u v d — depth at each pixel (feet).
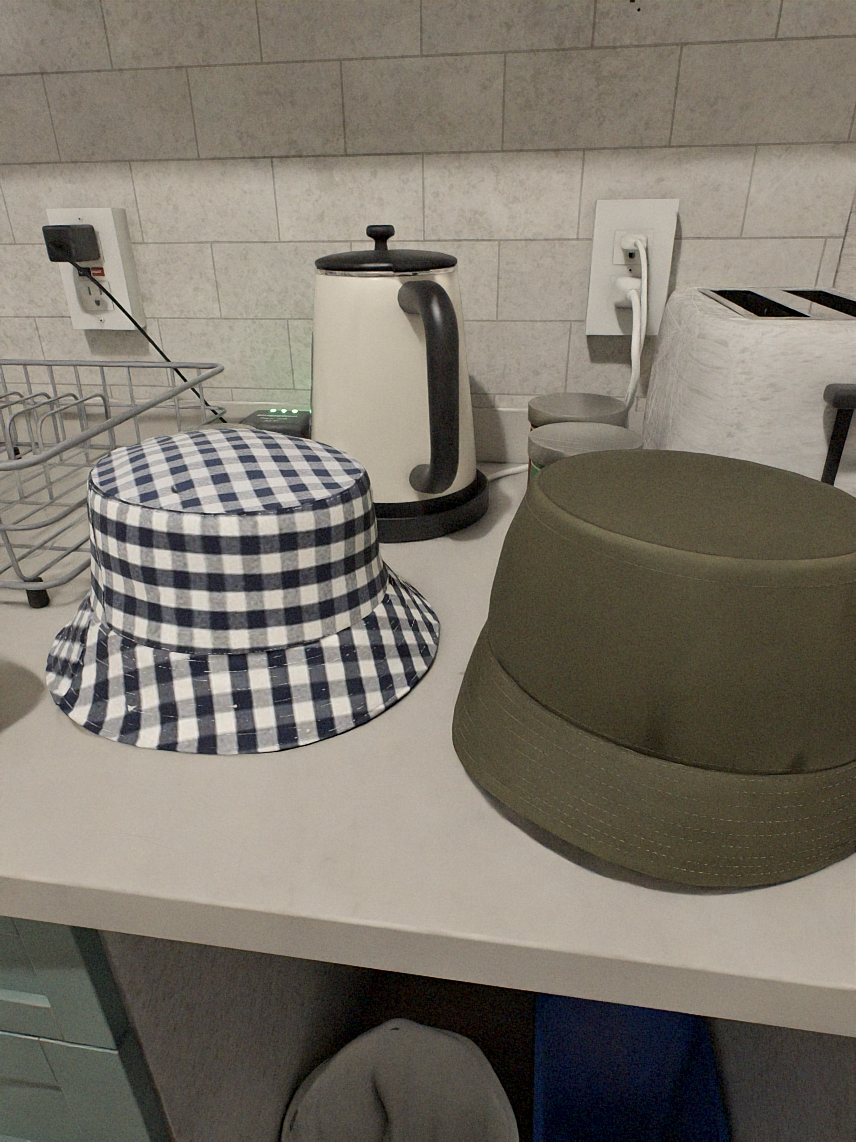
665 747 0.967
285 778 1.168
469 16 2.018
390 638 1.388
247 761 1.205
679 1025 2.796
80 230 2.283
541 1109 2.471
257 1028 2.093
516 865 1.008
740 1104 2.388
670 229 2.109
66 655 1.415
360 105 2.160
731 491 1.062
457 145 2.169
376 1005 3.786
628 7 1.955
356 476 1.334
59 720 1.310
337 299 1.808
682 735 0.949
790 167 2.065
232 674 1.240
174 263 2.464
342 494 1.260
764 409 1.388
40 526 1.554
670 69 2.003
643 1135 3.141
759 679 0.896
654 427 1.867
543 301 2.336
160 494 1.226
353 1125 2.652
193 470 1.278
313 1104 2.484
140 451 1.402
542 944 0.901
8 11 2.190
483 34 2.033
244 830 1.071
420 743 1.240
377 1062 2.667
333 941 0.958
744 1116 2.343
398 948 0.943
